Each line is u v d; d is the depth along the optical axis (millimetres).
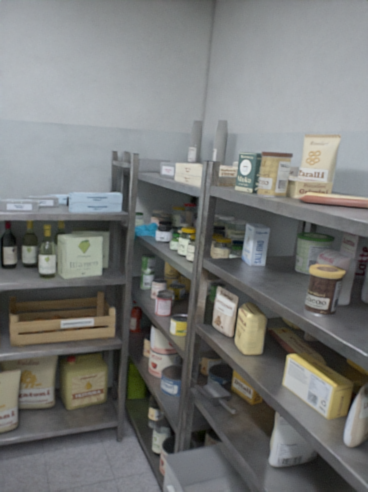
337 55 1549
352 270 1094
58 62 2228
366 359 845
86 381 2507
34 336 2203
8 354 2115
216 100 2418
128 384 2603
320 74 1634
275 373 1268
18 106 2223
